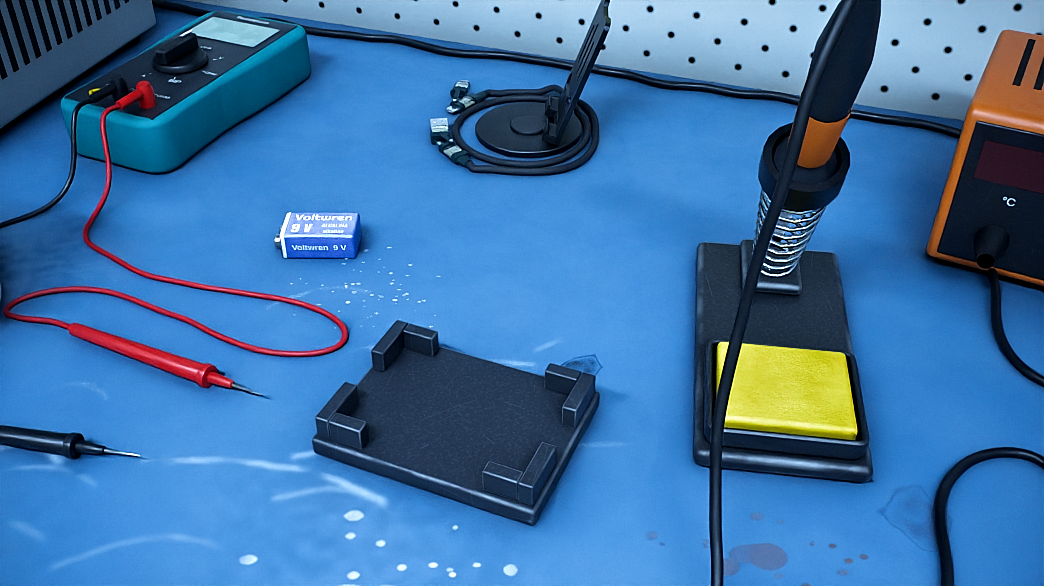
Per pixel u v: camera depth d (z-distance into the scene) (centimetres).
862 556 43.5
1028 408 50.8
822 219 64.4
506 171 68.4
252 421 50.1
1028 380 52.5
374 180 68.1
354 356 54.0
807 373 48.8
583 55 70.0
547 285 58.9
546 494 45.1
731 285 56.9
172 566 43.2
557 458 46.5
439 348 52.6
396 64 82.3
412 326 52.1
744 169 69.2
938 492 46.0
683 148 71.5
